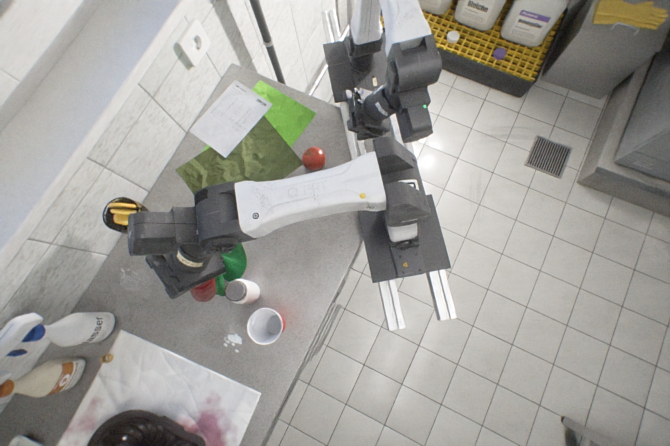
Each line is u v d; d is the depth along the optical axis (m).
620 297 1.712
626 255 1.757
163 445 0.794
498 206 1.841
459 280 1.760
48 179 0.679
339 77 0.972
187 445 0.810
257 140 0.987
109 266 0.920
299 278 0.894
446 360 1.675
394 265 0.846
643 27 1.629
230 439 0.813
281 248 0.914
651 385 1.620
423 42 0.536
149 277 0.910
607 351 1.659
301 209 0.416
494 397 1.630
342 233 0.917
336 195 0.412
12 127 0.708
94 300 0.901
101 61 0.737
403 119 0.611
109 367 0.860
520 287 1.741
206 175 0.969
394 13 0.525
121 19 0.760
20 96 0.711
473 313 1.721
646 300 1.705
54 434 0.832
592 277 1.739
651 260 1.747
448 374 1.661
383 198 0.408
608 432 1.582
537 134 1.926
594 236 1.785
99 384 0.852
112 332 0.881
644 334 1.670
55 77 0.731
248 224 0.415
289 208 0.415
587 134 1.914
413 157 0.479
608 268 1.746
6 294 0.725
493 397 1.630
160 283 0.905
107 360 0.864
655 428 1.581
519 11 1.725
